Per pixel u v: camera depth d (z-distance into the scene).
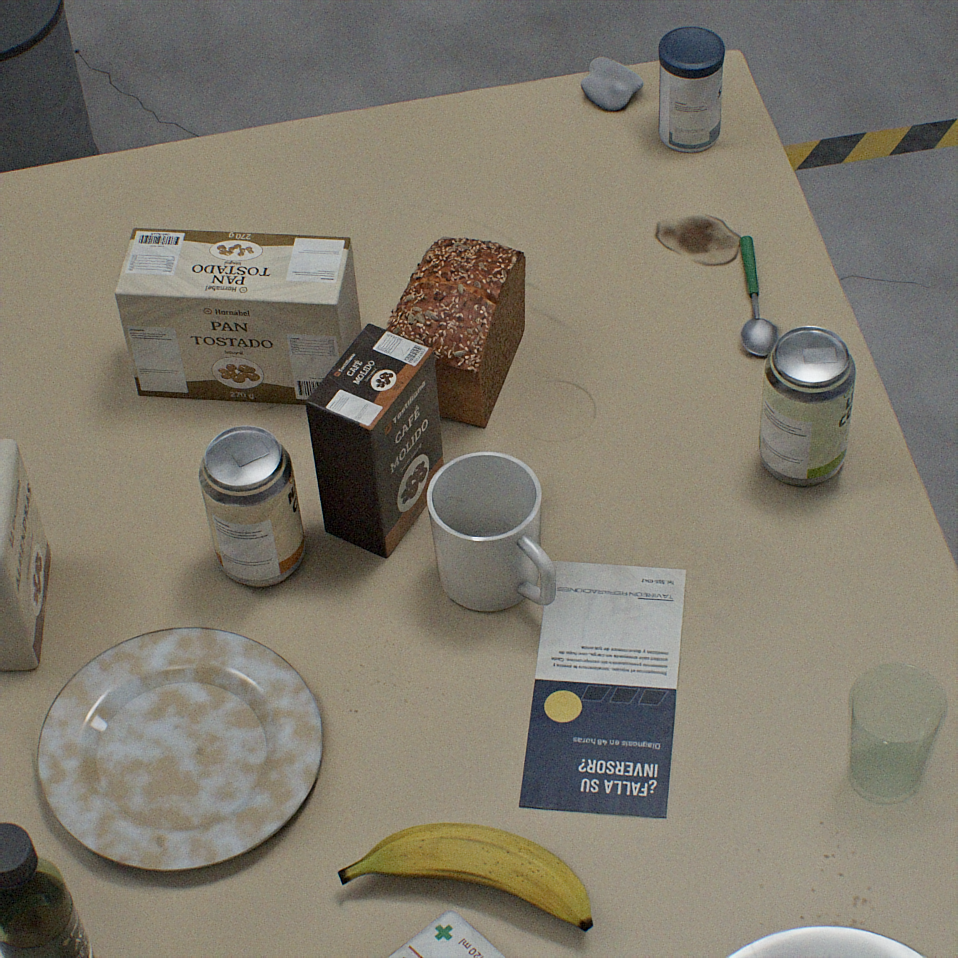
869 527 1.714
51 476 1.779
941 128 3.060
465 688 1.641
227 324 1.746
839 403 1.663
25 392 1.834
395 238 1.922
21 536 1.619
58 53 2.805
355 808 1.583
